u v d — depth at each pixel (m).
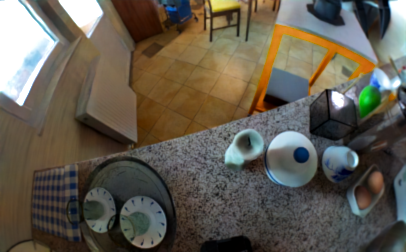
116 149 1.081
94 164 0.347
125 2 1.702
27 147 0.401
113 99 1.020
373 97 0.173
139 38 2.282
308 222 0.175
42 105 0.563
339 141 0.222
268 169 0.211
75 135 0.709
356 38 0.314
